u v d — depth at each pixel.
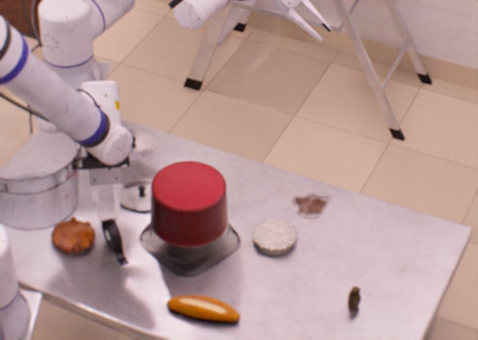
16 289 2.724
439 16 4.756
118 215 3.148
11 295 2.697
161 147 3.390
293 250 3.066
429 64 4.896
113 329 3.728
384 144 4.556
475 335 3.757
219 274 2.984
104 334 3.707
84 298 2.892
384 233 3.130
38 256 3.004
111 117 3.023
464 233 3.137
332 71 4.936
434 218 3.183
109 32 5.112
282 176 3.306
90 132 2.760
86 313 2.872
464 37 4.760
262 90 4.811
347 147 4.534
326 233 3.123
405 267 3.026
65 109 2.656
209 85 4.826
